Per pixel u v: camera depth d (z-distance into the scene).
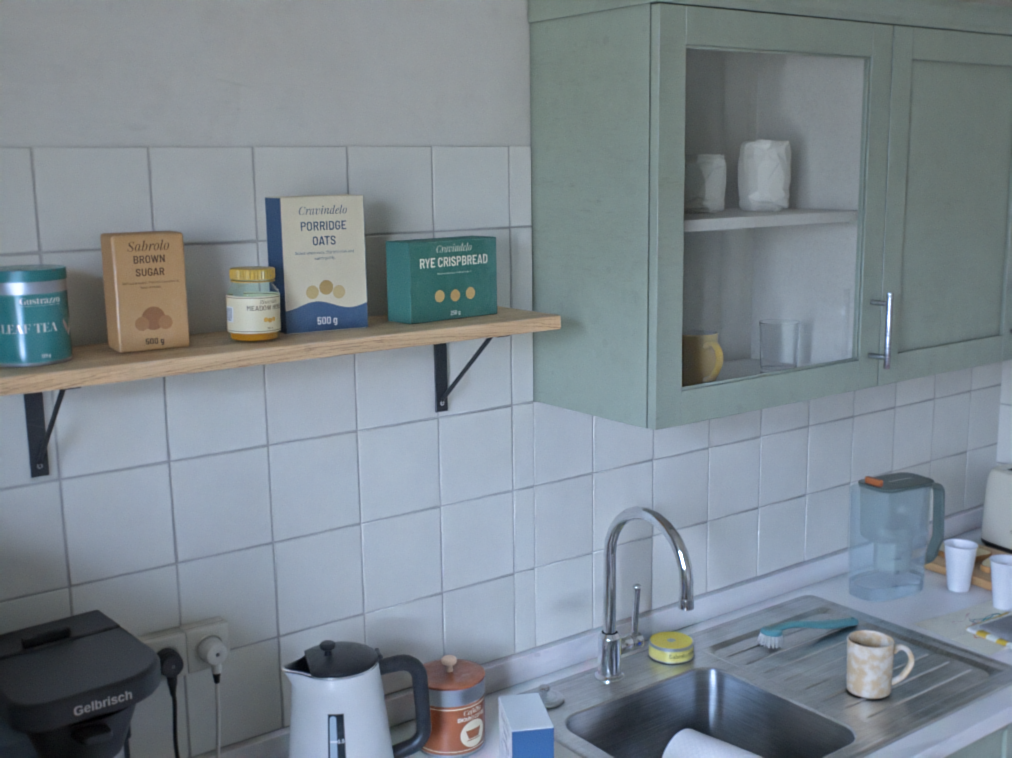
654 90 1.733
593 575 2.206
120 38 1.557
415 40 1.824
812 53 1.920
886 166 2.071
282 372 1.761
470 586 2.033
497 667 2.073
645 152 1.762
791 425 2.490
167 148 1.610
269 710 1.829
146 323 1.502
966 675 2.129
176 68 1.607
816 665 2.180
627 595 2.267
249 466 1.750
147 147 1.595
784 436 2.481
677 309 1.812
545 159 1.954
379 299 1.844
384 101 1.806
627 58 1.768
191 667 1.702
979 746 2.030
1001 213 2.323
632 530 2.250
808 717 1.998
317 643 1.864
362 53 1.772
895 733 1.902
